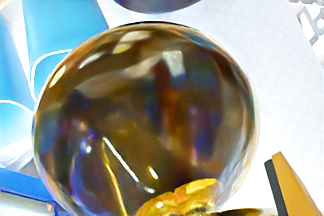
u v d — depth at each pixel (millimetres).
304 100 374
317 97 380
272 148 356
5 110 468
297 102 371
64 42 376
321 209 378
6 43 448
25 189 1893
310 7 588
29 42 394
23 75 447
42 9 395
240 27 401
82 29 387
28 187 1906
